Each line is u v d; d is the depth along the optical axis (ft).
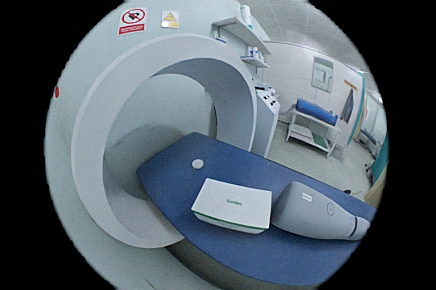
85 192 0.184
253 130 1.978
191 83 2.223
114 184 0.807
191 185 1.380
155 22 0.713
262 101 2.180
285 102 6.047
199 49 0.459
